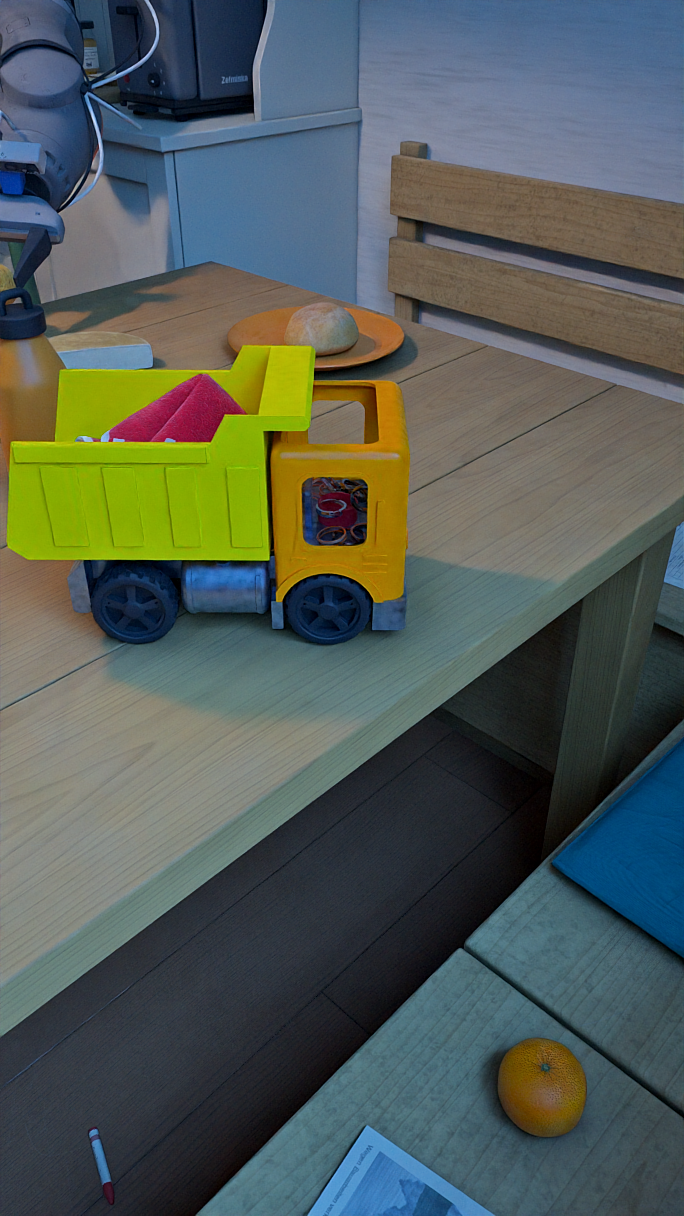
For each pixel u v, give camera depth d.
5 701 0.598
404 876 1.410
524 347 1.701
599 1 1.363
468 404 0.988
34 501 0.582
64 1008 1.232
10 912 0.468
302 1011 1.230
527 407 0.982
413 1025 0.727
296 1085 1.151
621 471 0.863
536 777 1.572
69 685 0.611
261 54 1.542
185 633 0.657
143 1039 1.198
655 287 1.483
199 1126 1.110
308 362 0.622
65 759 0.555
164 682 0.614
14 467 0.569
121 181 1.602
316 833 1.477
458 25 1.531
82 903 0.472
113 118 1.610
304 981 1.266
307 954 1.300
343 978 1.270
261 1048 1.189
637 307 1.463
